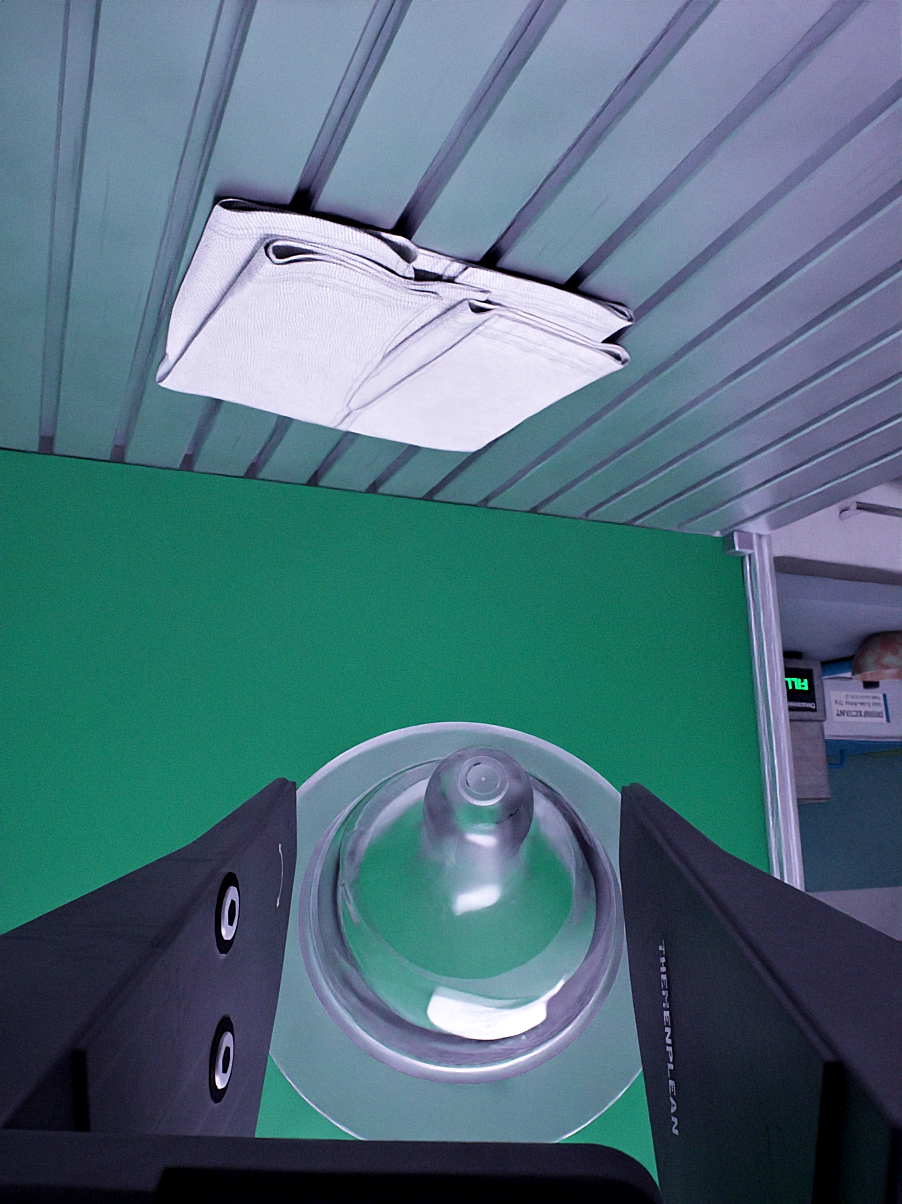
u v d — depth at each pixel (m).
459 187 0.405
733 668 0.857
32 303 0.481
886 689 1.687
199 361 0.520
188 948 0.091
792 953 0.084
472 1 0.313
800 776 1.390
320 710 0.701
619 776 0.787
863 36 0.329
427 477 0.726
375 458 0.688
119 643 0.656
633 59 0.339
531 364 0.540
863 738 1.628
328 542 0.732
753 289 0.486
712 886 0.099
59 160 0.399
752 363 0.572
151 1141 0.058
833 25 0.330
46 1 0.308
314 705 0.700
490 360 0.534
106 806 0.631
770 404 0.624
